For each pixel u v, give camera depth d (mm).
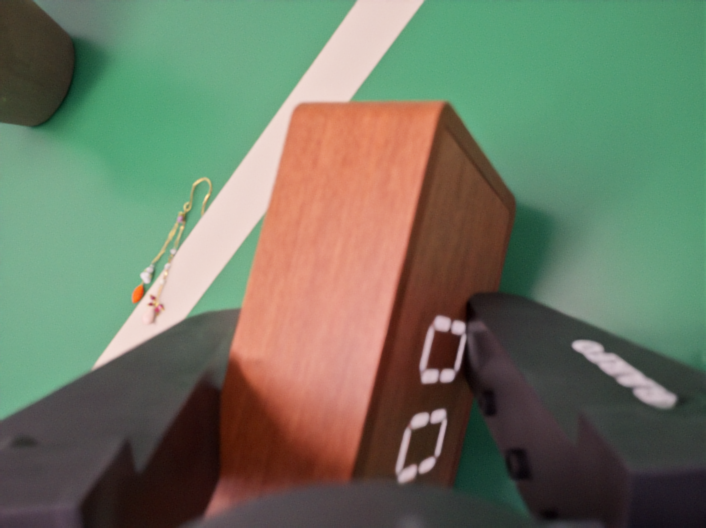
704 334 129
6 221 312
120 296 247
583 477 66
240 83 229
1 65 261
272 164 211
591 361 94
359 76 196
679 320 132
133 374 101
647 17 148
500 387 104
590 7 156
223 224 220
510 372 97
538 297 150
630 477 54
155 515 74
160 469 76
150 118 258
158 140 252
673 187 138
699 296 131
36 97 285
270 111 217
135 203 253
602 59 152
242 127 224
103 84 284
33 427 84
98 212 267
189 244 228
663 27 145
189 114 243
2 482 59
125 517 65
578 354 97
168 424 81
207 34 246
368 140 101
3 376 286
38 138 309
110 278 253
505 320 116
